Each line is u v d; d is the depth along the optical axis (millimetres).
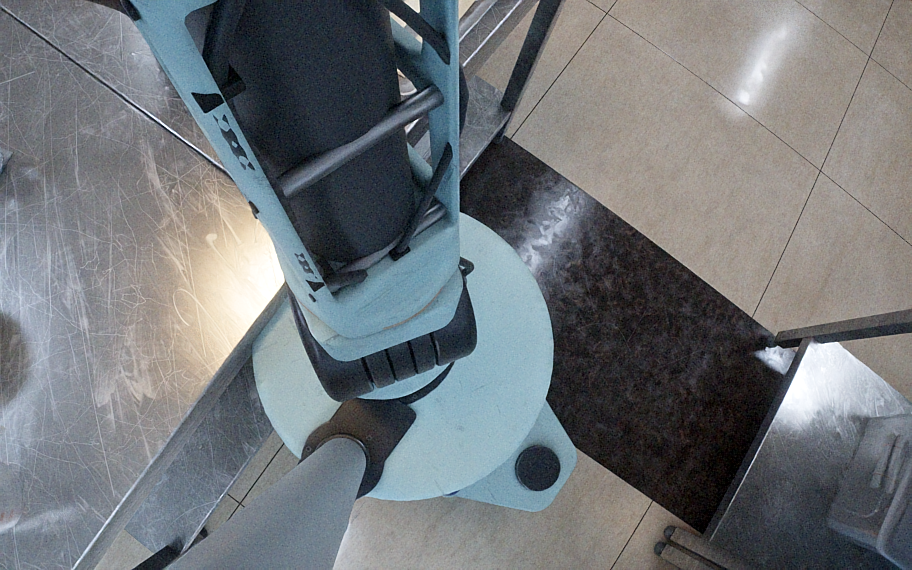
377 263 250
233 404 1139
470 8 638
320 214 210
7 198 542
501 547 1319
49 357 514
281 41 130
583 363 1434
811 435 1248
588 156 1557
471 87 1343
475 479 571
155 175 563
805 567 1180
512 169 1524
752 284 1530
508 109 1337
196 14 124
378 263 250
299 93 148
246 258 555
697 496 1390
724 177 1593
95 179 556
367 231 229
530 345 605
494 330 605
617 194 1542
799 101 1688
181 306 539
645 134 1593
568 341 1442
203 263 550
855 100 1719
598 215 1522
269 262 557
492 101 1340
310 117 158
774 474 1219
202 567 133
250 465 1302
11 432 495
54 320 522
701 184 1579
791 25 1756
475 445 578
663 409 1429
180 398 520
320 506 247
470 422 582
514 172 1523
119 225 548
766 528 1191
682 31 1692
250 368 1158
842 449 1249
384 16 151
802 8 1780
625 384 1433
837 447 1249
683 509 1379
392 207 227
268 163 185
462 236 623
